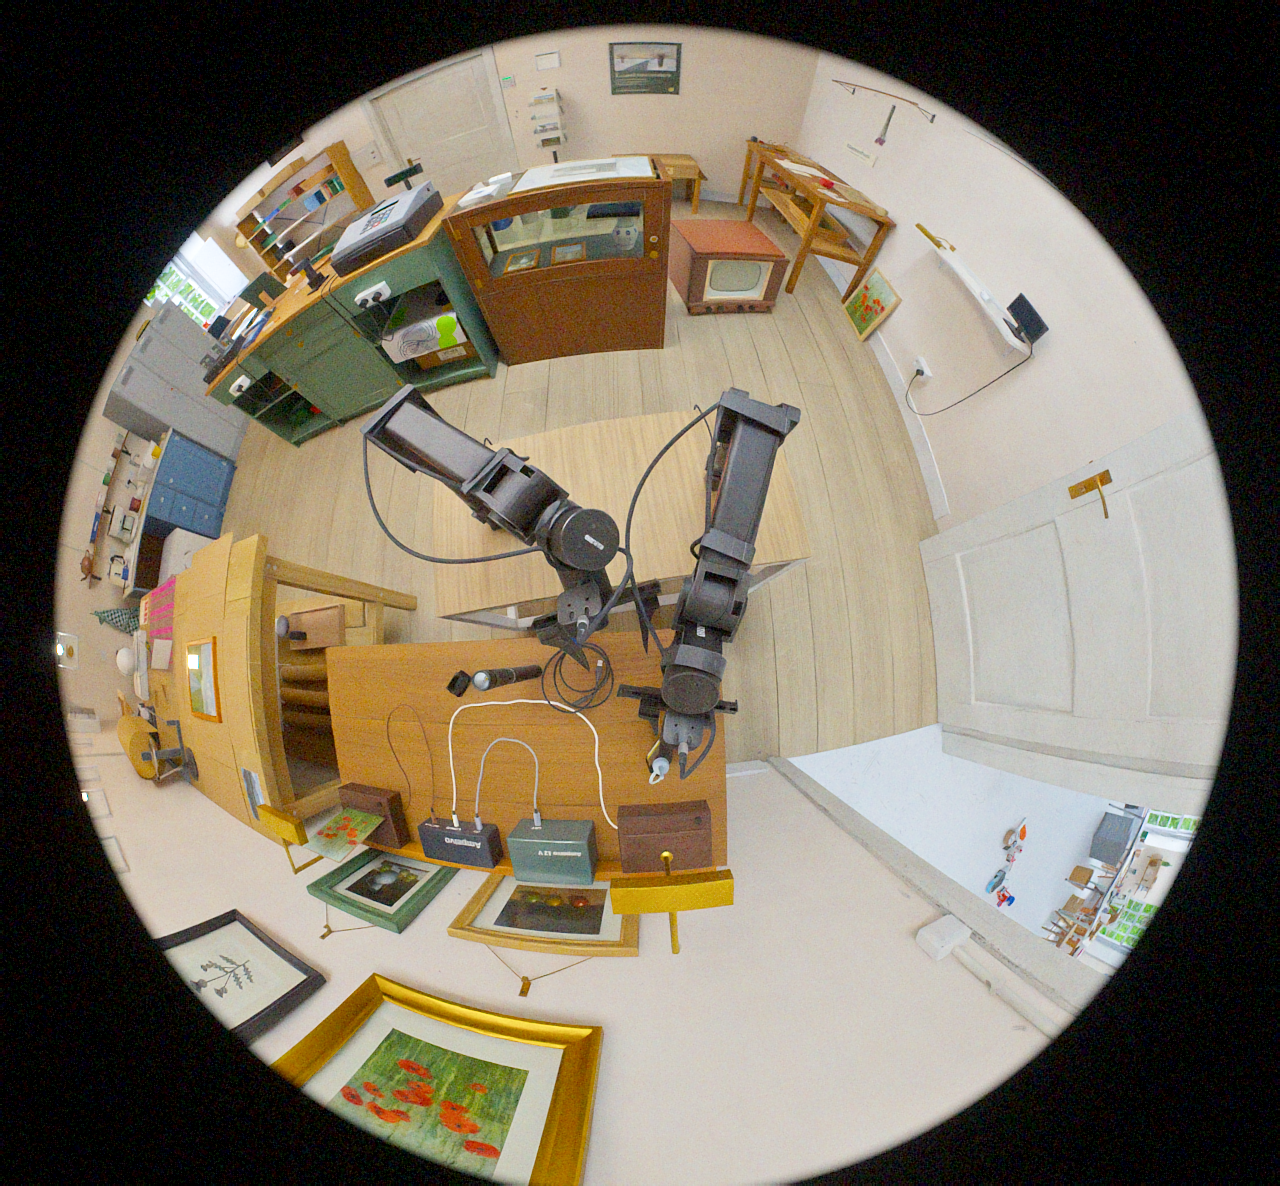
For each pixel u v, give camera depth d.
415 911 0.429
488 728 0.665
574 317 1.283
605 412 1.503
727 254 1.153
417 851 0.594
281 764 0.585
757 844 0.736
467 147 0.853
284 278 1.112
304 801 0.626
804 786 0.999
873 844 0.586
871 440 1.498
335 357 1.009
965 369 0.965
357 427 1.522
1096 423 0.394
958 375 1.024
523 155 1.108
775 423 0.355
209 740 0.485
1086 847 1.149
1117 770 0.332
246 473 1.524
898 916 0.361
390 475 1.482
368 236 0.504
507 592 0.784
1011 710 0.887
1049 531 0.678
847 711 1.369
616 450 0.818
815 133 0.675
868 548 1.440
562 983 0.332
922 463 1.462
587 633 0.322
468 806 0.647
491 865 0.575
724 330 1.564
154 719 0.464
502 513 0.358
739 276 1.313
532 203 0.645
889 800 1.322
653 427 0.824
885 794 1.326
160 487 0.716
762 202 1.739
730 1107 0.098
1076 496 0.520
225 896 0.186
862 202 0.815
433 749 0.659
